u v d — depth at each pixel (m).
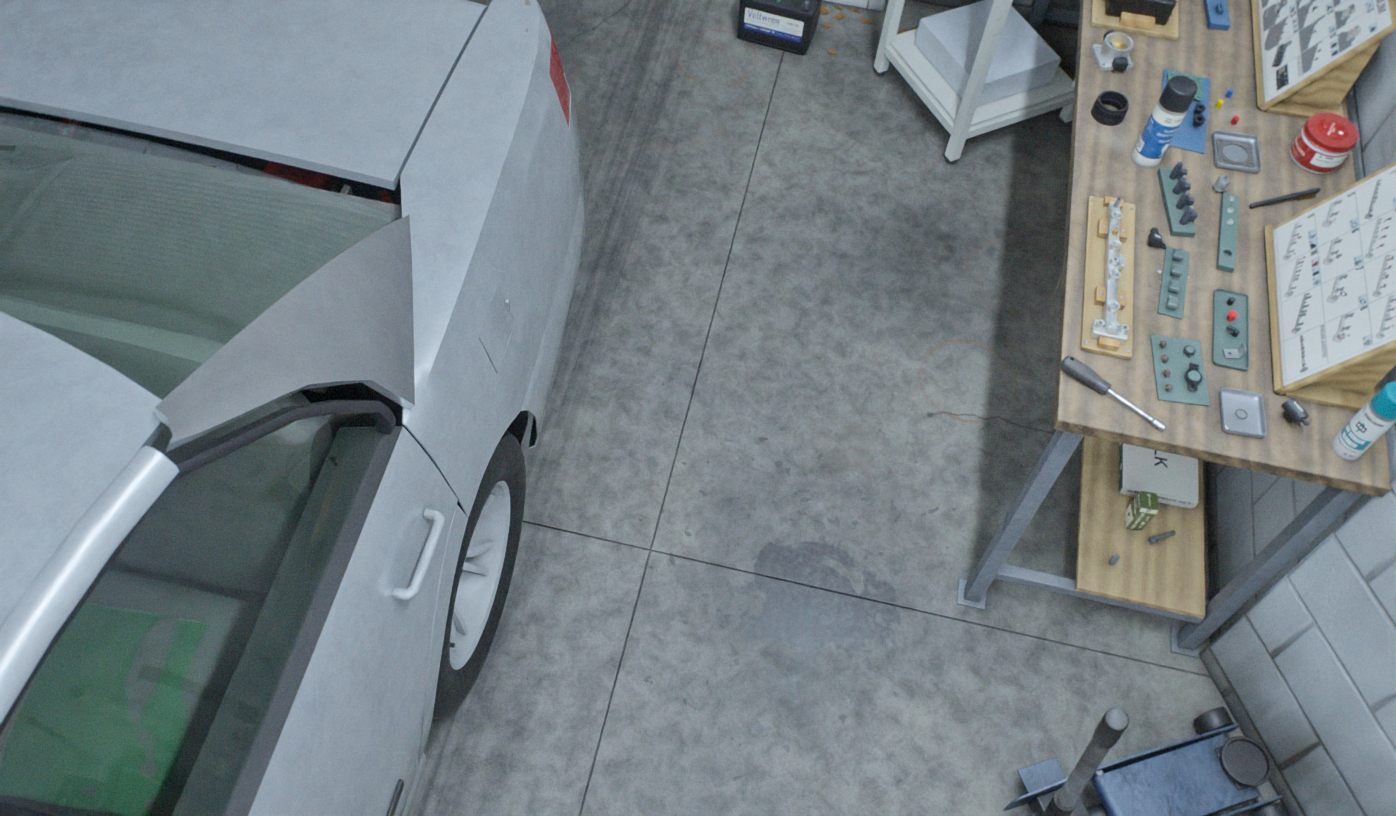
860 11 4.307
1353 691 2.481
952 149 3.846
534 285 2.598
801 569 3.091
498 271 2.404
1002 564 2.865
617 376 3.401
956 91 3.866
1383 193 2.369
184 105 2.456
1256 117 2.798
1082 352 2.405
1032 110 3.860
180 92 2.477
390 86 2.533
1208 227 2.603
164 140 3.193
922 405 3.383
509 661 2.928
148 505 1.606
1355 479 2.264
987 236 3.740
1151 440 2.301
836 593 3.058
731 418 3.337
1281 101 2.813
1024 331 3.540
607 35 4.189
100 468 1.624
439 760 2.790
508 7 2.725
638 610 3.013
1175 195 2.629
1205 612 2.873
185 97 2.469
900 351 3.484
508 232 2.448
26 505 1.558
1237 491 3.046
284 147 2.410
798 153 3.908
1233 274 2.532
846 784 2.793
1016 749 2.853
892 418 3.356
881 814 2.758
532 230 2.571
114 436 1.664
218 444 1.726
